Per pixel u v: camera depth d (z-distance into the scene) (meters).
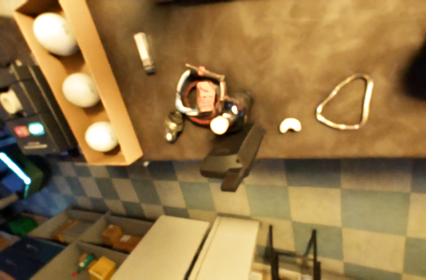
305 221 1.299
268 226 1.439
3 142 2.660
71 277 1.861
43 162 2.450
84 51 0.296
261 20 0.223
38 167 2.352
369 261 1.230
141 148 0.384
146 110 0.341
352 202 1.129
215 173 0.183
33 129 0.392
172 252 1.334
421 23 0.177
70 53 0.313
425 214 1.010
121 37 0.304
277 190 1.292
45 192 2.776
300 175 1.189
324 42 0.208
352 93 0.216
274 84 0.243
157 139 0.358
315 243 1.215
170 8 0.257
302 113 0.243
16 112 0.395
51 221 2.402
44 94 0.380
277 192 1.298
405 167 0.963
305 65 0.223
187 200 1.678
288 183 1.241
